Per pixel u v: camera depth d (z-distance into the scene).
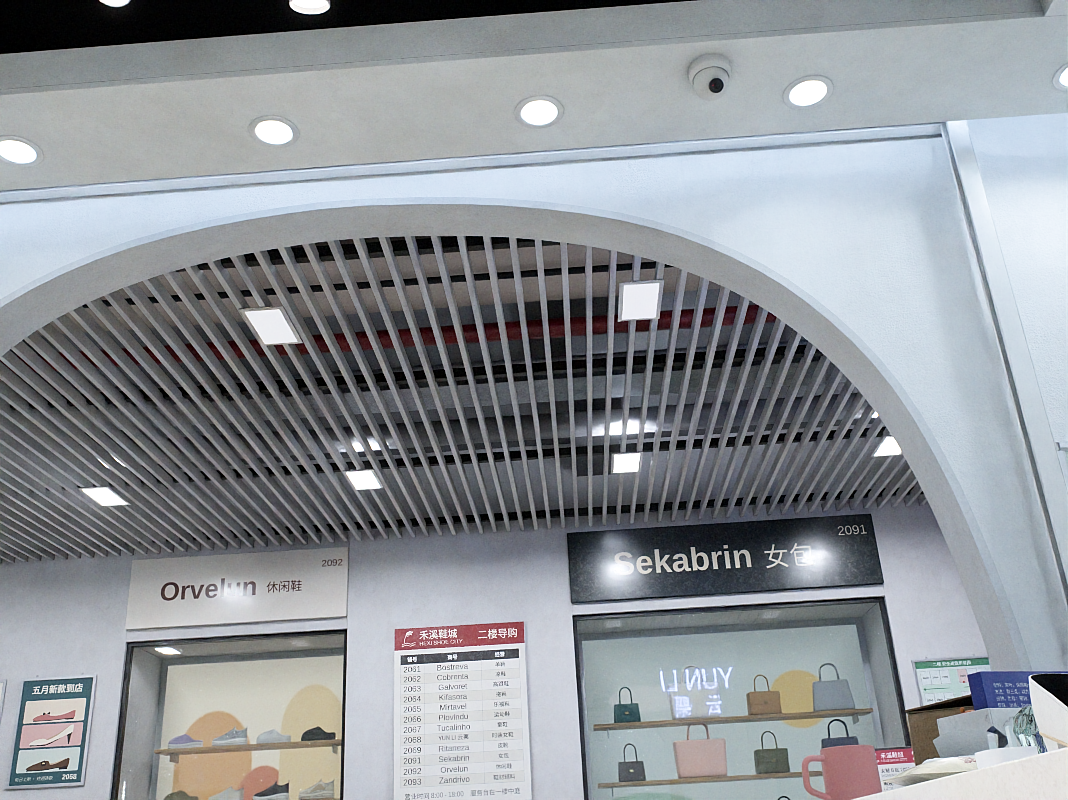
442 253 4.147
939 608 7.191
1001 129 3.128
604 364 5.239
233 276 4.593
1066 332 2.842
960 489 2.671
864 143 3.132
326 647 7.924
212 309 4.848
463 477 6.474
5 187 3.001
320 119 2.802
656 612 7.311
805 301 2.921
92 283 3.179
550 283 4.786
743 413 6.385
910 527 7.436
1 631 7.465
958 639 7.099
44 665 7.348
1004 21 2.592
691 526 7.481
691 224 3.046
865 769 1.610
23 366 4.898
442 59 2.626
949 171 3.076
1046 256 2.942
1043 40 2.661
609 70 2.684
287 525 7.178
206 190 3.186
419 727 7.015
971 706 2.796
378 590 7.447
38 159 2.886
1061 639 2.509
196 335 4.700
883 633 7.343
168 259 3.214
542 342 6.299
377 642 7.295
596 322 5.195
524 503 7.659
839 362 2.993
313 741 7.476
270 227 3.183
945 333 2.859
